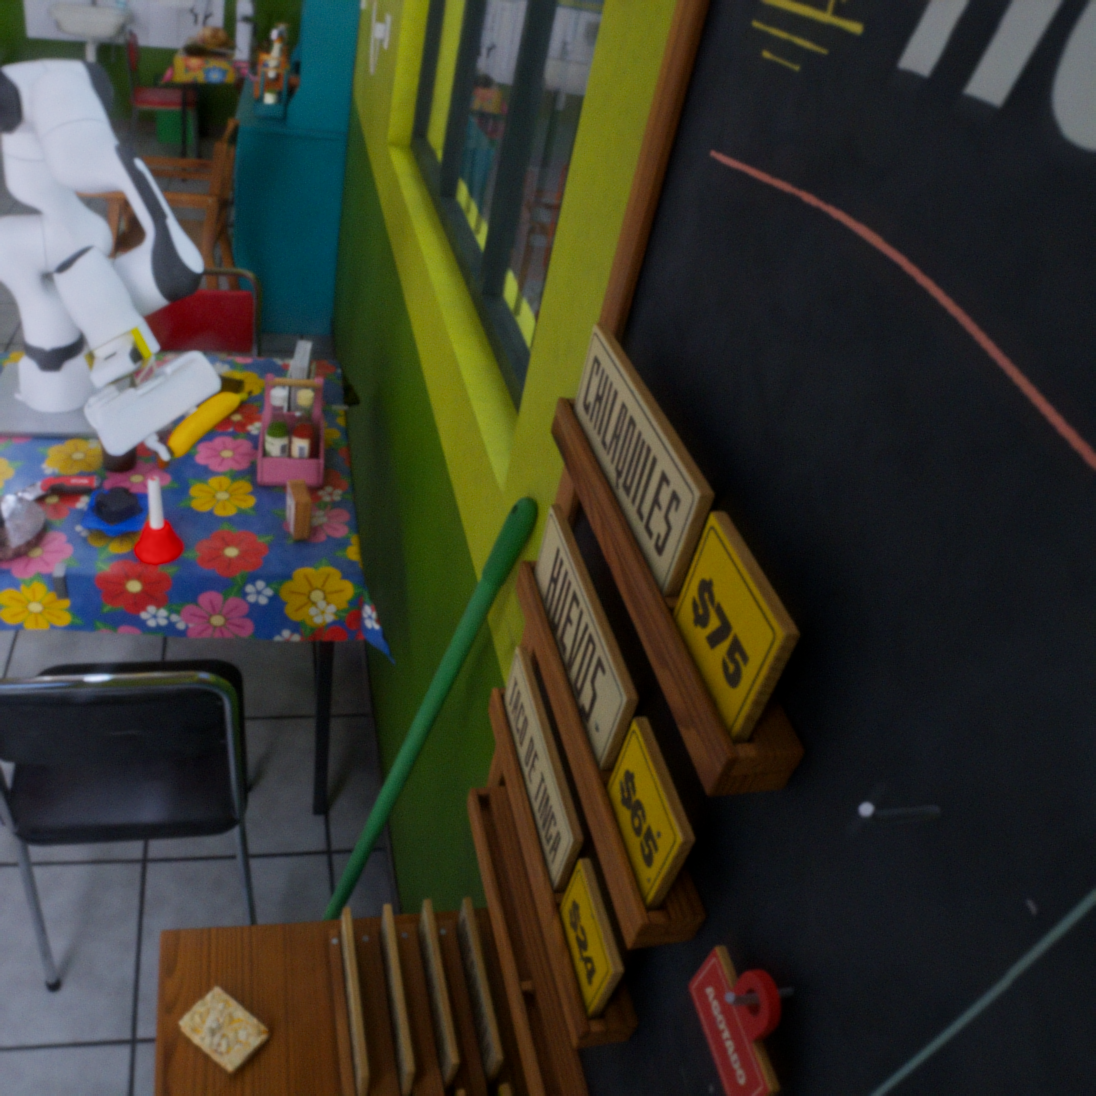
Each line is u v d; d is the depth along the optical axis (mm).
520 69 1154
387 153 2095
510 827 833
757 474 433
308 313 3788
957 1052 292
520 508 868
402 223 1807
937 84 301
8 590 1398
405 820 1717
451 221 1608
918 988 314
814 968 379
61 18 5031
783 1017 401
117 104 5779
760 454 430
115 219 2840
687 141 498
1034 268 264
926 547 317
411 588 1624
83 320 1196
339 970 939
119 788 1455
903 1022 320
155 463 1686
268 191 3411
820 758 381
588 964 564
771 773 396
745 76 433
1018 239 270
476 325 1349
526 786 702
